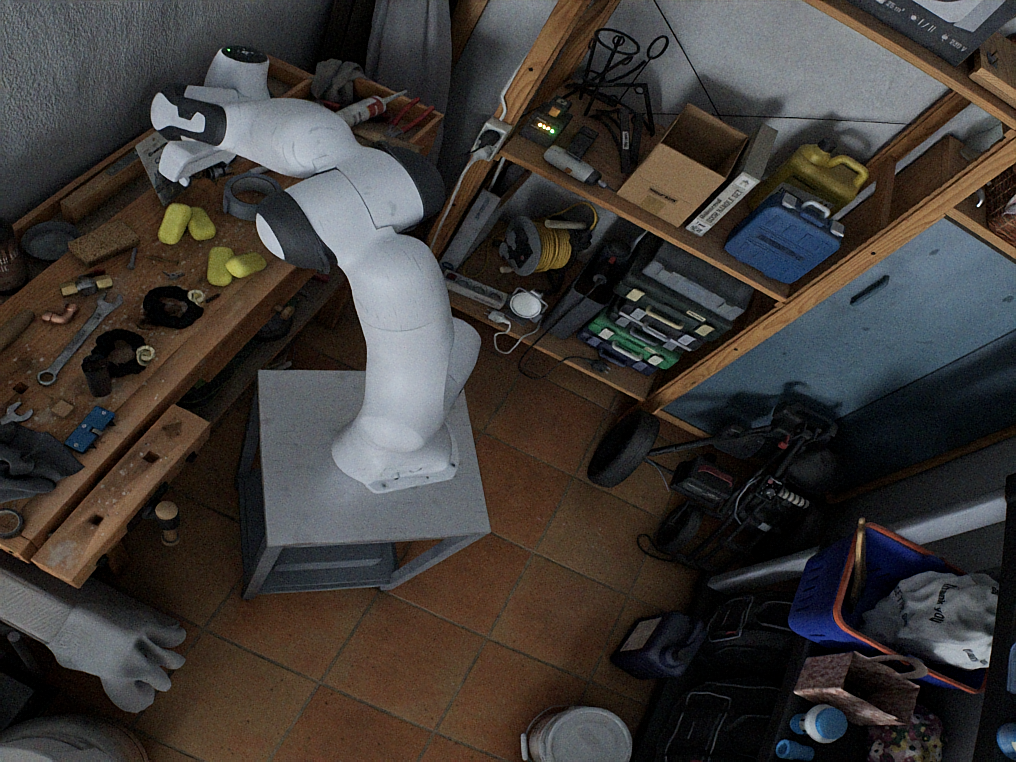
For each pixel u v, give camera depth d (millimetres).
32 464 1051
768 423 2419
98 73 1259
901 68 1658
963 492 2081
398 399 982
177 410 1214
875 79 1710
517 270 2360
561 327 2321
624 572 2265
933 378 1991
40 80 1129
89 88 1266
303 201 808
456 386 1057
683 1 1736
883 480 2433
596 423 2519
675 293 2036
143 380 1221
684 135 1822
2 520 1034
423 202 858
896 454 2323
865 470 2456
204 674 1749
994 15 1121
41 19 1026
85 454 1127
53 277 1259
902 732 1467
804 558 1879
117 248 1303
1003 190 1558
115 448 1148
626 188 1761
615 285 2075
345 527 1270
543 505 2297
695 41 1817
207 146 1207
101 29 1174
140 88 1411
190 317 1283
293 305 1894
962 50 1197
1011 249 1539
